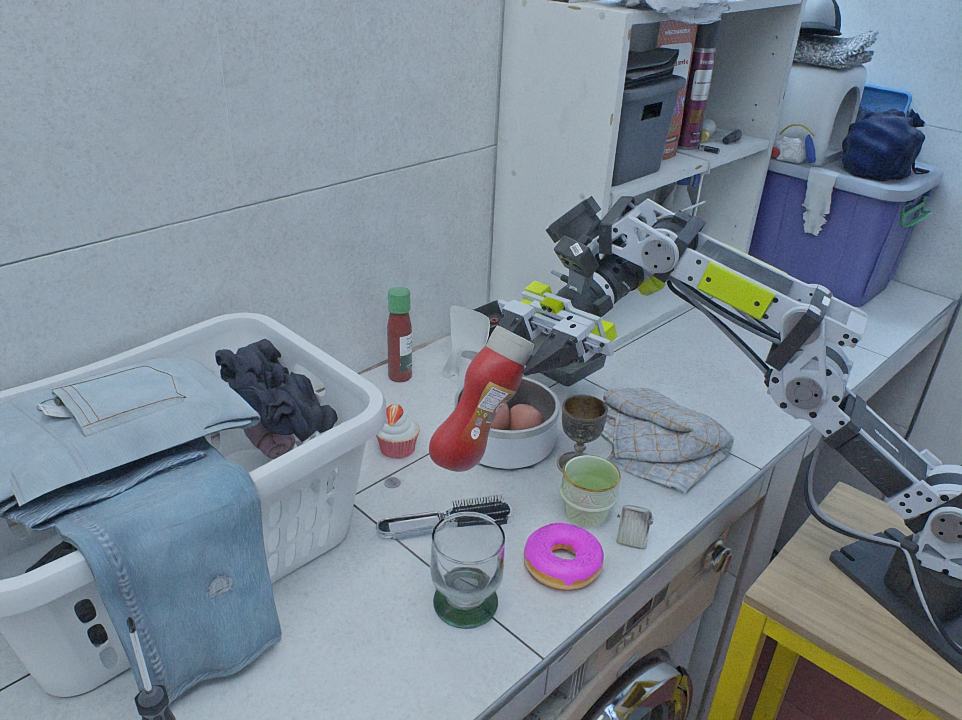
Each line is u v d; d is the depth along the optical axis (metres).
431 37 1.252
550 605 0.988
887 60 1.738
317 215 1.230
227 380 1.057
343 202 1.256
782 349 0.924
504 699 0.871
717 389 1.438
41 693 0.854
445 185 1.403
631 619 1.129
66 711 0.837
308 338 1.315
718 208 1.822
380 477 1.187
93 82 0.926
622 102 1.282
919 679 0.911
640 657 1.218
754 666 1.078
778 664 1.392
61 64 0.895
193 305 1.136
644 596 1.060
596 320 0.940
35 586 0.708
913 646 0.952
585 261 0.942
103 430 0.835
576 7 1.229
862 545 1.084
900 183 1.625
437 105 1.316
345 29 1.137
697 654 1.532
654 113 1.442
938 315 1.735
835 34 1.656
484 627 0.954
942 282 1.814
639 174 1.409
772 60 1.620
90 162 0.959
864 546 1.082
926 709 0.898
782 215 1.772
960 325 1.818
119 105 0.957
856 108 1.729
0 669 0.877
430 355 1.500
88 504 0.814
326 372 1.048
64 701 0.847
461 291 1.548
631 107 1.296
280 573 0.995
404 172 1.322
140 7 0.930
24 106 0.885
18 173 0.907
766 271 0.953
